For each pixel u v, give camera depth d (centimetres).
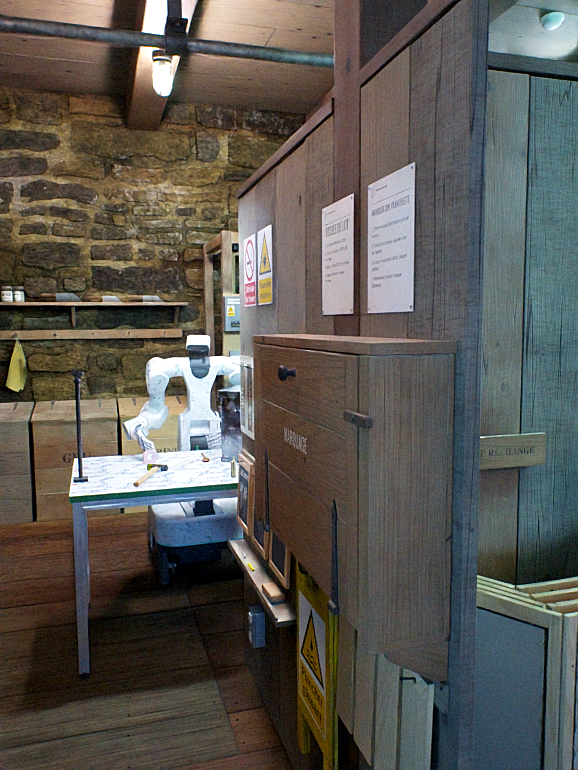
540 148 153.6
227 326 440.3
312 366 122.0
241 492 248.8
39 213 489.9
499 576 161.6
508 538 161.3
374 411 97.9
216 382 541.0
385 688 124.8
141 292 516.9
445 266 103.1
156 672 258.9
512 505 160.7
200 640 284.7
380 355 96.9
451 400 101.5
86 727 223.5
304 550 131.7
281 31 391.0
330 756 153.3
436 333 106.6
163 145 511.4
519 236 154.3
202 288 531.6
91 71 450.0
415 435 100.3
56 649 277.7
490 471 158.0
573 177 157.0
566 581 126.3
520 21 380.2
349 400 104.4
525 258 155.4
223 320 445.9
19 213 486.6
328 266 154.0
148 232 516.2
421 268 110.7
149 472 273.7
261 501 166.1
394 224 119.4
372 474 98.7
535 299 157.0
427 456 101.2
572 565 167.7
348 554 107.6
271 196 202.2
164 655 271.9
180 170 516.7
